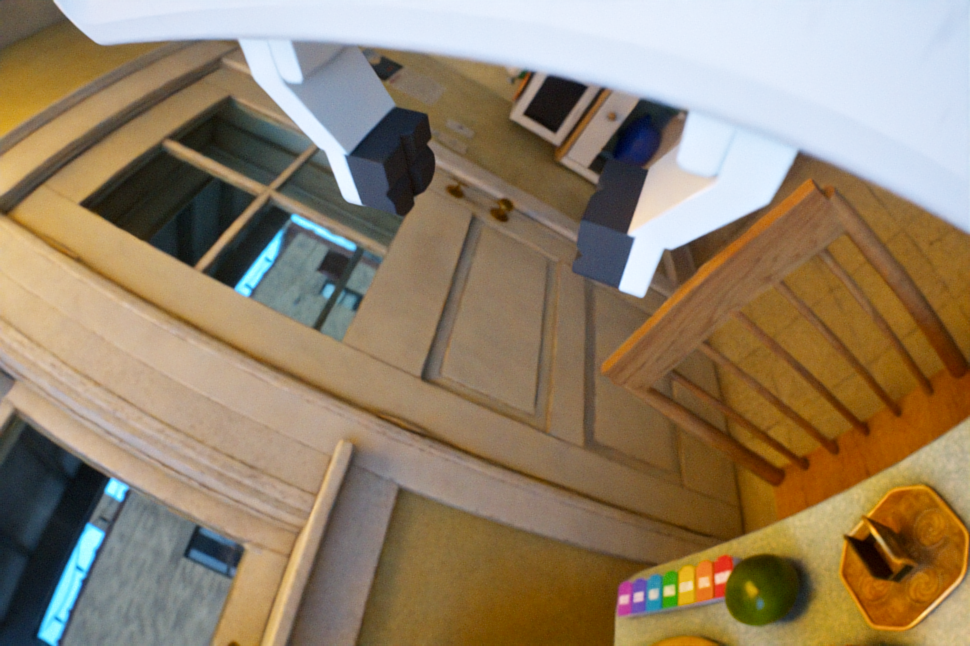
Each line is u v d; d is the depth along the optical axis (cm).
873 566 22.7
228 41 140.1
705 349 58.2
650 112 210.1
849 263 118.1
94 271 71.6
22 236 63.7
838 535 32.6
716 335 166.7
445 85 194.8
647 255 7.4
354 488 73.1
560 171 192.6
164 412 64.0
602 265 8.1
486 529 81.4
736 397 143.3
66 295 64.2
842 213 39.7
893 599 23.8
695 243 206.0
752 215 173.6
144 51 115.5
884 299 101.5
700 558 46.6
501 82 213.3
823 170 141.4
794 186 154.4
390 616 63.9
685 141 5.2
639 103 208.1
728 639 37.0
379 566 68.4
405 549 72.3
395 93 168.2
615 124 178.0
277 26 5.4
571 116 181.1
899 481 29.3
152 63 111.0
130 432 60.7
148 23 6.2
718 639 38.1
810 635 29.4
